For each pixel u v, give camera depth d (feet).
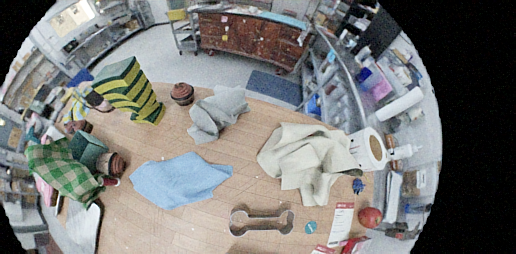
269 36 3.306
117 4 4.487
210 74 5.237
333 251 0.506
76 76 3.493
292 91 4.756
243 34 3.670
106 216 0.661
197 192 0.709
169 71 5.490
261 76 5.082
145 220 0.670
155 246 0.604
